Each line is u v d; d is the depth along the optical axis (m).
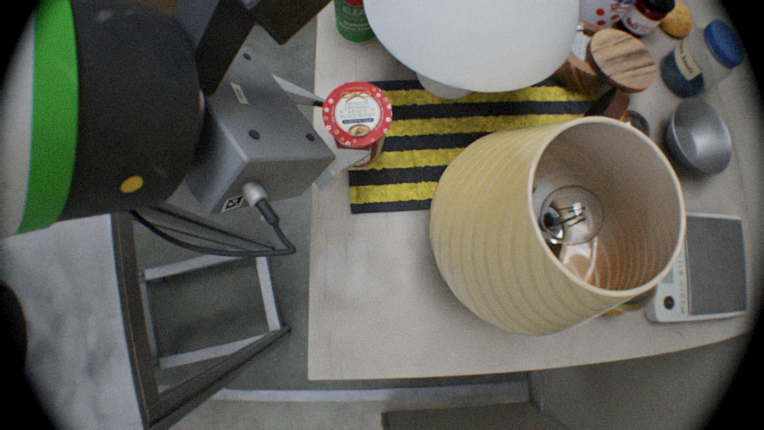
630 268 0.271
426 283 0.424
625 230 0.303
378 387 1.219
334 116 0.343
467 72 0.297
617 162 0.274
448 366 0.404
